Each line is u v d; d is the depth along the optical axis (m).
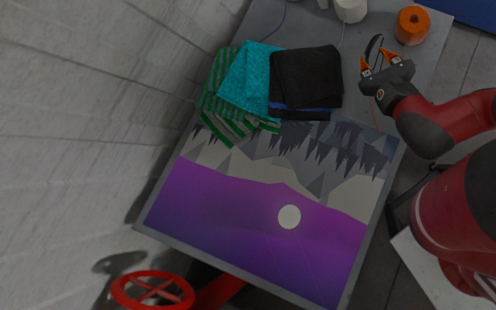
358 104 0.994
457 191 0.352
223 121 0.969
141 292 1.235
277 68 0.923
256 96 0.911
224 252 0.912
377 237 1.714
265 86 0.927
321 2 1.021
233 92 0.932
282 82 0.916
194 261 1.546
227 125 0.968
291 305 1.657
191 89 1.032
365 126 0.977
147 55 0.831
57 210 0.762
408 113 0.667
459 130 0.640
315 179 0.948
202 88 0.974
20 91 0.598
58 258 0.805
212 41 1.041
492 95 0.616
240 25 1.057
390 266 1.684
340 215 0.925
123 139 0.848
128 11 0.736
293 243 0.913
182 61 0.960
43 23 0.581
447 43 1.935
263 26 1.055
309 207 0.932
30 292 0.783
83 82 0.700
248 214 0.931
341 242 0.910
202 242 0.919
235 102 0.932
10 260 0.695
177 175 0.959
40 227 0.740
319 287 0.888
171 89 0.945
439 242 0.472
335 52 1.007
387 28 1.045
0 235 0.666
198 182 0.953
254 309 1.638
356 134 0.973
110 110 0.790
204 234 0.923
